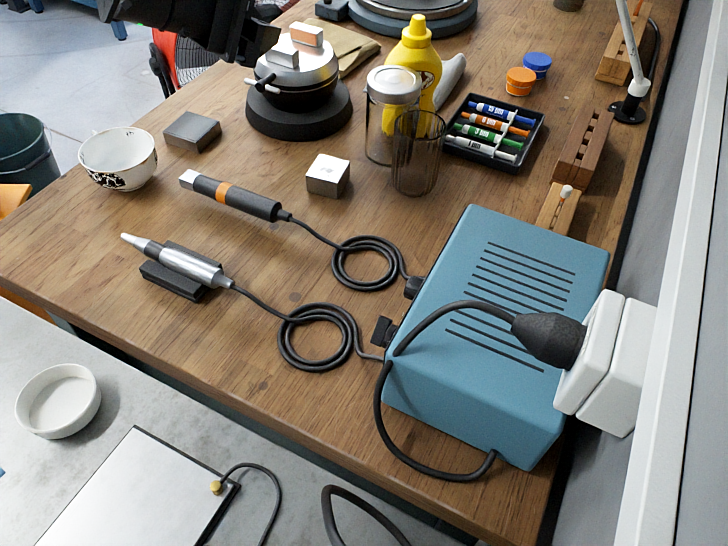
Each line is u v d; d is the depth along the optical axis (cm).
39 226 66.7
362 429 51.2
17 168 169.6
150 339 56.8
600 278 51.3
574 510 43.9
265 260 64.4
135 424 50.7
